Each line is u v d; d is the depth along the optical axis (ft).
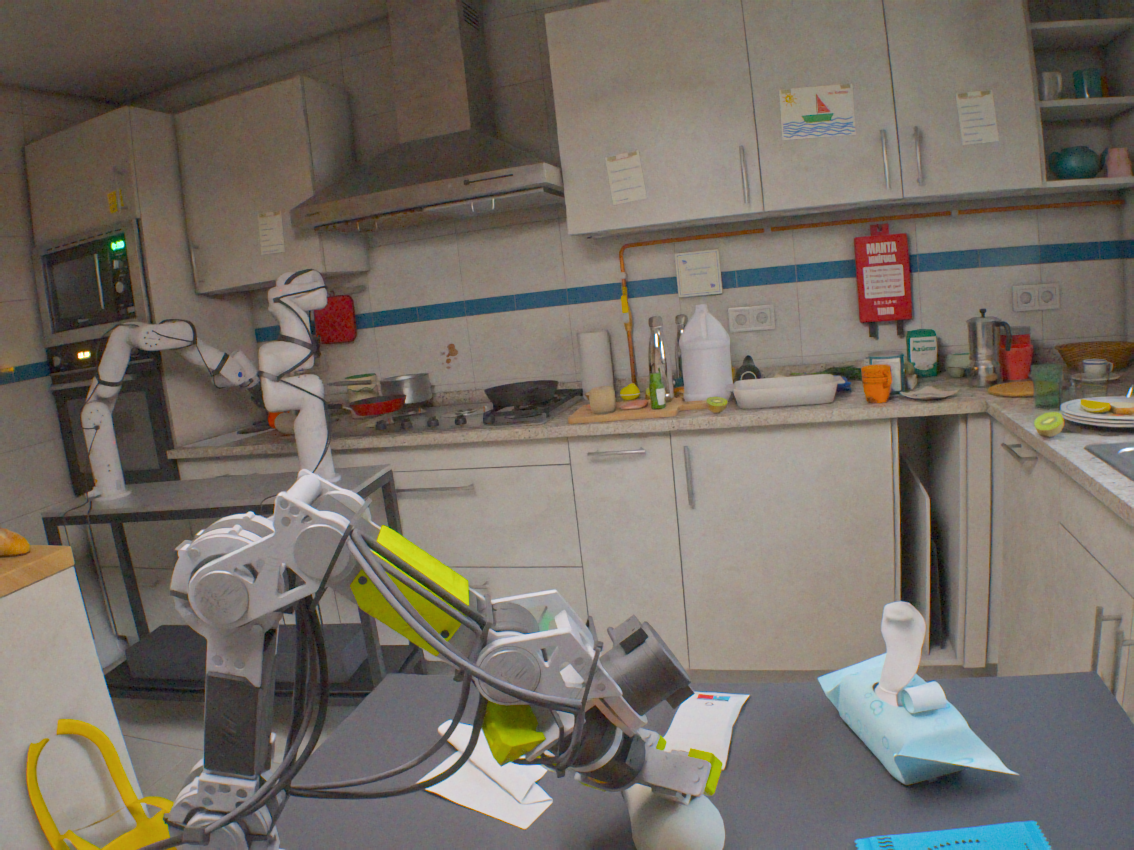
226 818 1.622
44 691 4.223
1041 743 2.334
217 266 9.055
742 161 7.094
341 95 9.109
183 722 8.081
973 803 2.121
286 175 8.558
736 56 7.037
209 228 8.984
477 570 7.950
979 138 6.593
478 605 1.870
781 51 6.917
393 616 1.651
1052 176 7.336
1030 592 5.480
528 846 2.228
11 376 8.547
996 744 2.382
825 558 6.954
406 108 8.300
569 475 7.465
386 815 2.432
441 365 9.676
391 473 7.739
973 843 1.934
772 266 8.380
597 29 7.325
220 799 1.650
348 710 8.169
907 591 8.264
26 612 4.172
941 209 7.771
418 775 2.653
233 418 9.832
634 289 8.838
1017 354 6.882
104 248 8.485
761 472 6.959
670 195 7.477
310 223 8.010
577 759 1.818
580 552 7.602
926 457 8.272
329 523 1.580
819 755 2.503
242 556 1.565
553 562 7.697
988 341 6.718
